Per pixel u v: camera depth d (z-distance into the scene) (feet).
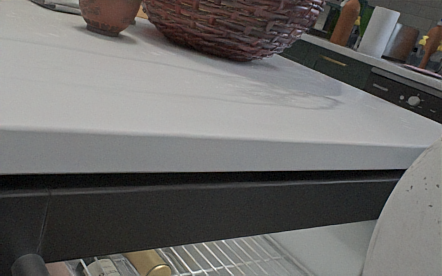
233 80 1.674
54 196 0.836
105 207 0.913
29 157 0.773
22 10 1.788
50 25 1.657
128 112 0.968
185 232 1.079
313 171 1.380
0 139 0.732
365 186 1.456
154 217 1.001
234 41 2.047
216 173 1.144
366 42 6.846
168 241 1.061
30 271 0.820
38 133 0.763
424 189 0.592
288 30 2.026
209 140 0.987
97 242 0.943
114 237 0.962
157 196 0.978
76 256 0.928
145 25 2.462
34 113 0.809
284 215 1.276
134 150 0.888
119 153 0.872
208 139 0.984
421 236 0.574
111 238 0.959
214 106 1.229
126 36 1.921
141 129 0.892
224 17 1.876
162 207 1.001
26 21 1.598
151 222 1.003
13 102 0.830
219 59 2.068
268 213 1.230
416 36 7.663
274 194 1.206
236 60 2.198
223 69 1.840
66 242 0.898
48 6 2.063
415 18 8.207
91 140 0.825
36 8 1.936
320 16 9.887
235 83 1.630
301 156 1.196
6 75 0.966
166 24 2.030
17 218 0.813
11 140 0.742
